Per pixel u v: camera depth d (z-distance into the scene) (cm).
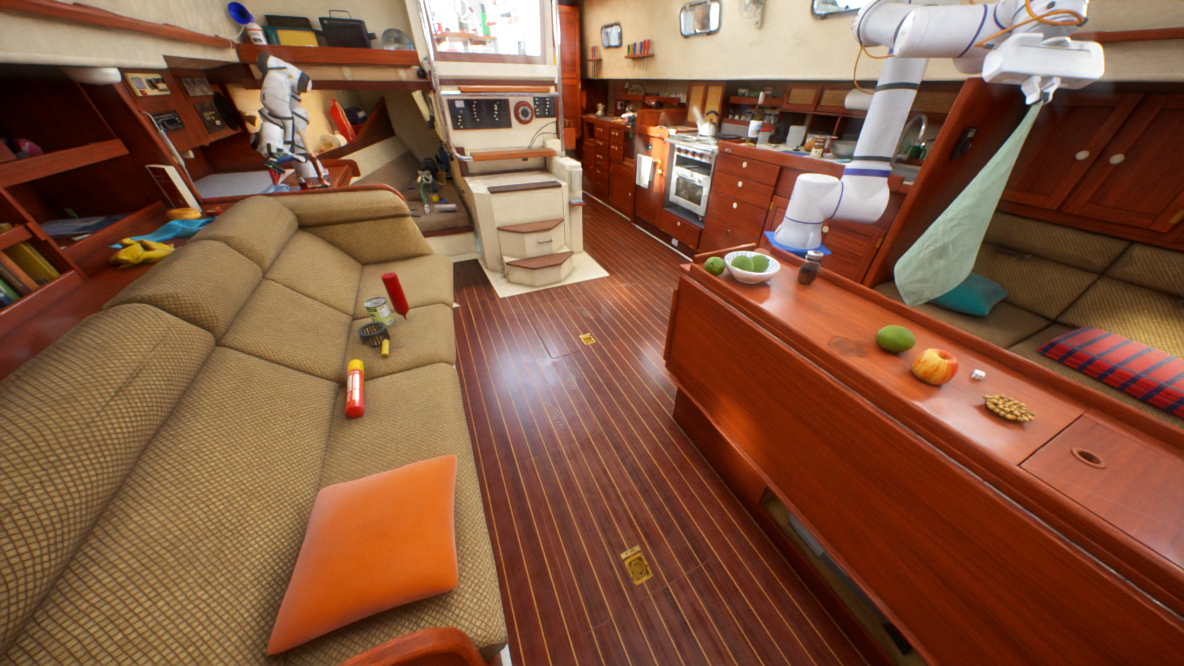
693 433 145.7
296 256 149.4
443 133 287.8
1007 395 70.5
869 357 79.8
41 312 87.1
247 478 75.2
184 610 55.8
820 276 112.1
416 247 194.7
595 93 465.1
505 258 260.8
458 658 54.9
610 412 160.3
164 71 166.0
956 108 131.1
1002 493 55.2
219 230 120.8
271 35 203.7
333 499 72.2
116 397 65.3
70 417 58.7
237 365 93.4
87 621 49.3
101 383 65.0
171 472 67.7
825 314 94.4
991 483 56.3
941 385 72.6
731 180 237.1
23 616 45.7
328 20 206.6
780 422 91.7
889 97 128.1
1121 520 50.3
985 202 79.1
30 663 44.5
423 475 77.0
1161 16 101.4
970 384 72.9
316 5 214.4
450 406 110.0
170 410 74.7
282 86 179.0
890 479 69.0
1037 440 61.6
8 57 81.3
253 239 127.7
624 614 99.7
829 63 183.5
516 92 248.2
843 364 74.3
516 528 118.4
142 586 54.8
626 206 382.1
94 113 132.5
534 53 286.6
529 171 297.4
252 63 205.1
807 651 93.6
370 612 61.8
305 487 82.6
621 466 137.9
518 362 187.9
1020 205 158.4
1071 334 133.2
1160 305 130.3
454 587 65.2
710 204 260.5
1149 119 125.0
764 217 220.2
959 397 69.8
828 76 186.2
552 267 252.1
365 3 222.5
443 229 276.7
